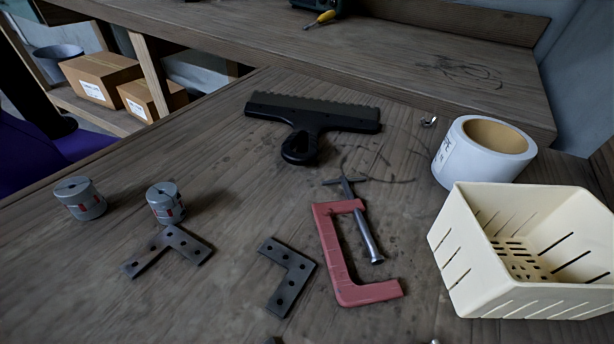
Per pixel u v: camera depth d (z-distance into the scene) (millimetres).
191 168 357
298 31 850
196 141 400
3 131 374
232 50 741
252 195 330
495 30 916
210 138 408
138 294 236
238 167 365
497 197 262
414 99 582
